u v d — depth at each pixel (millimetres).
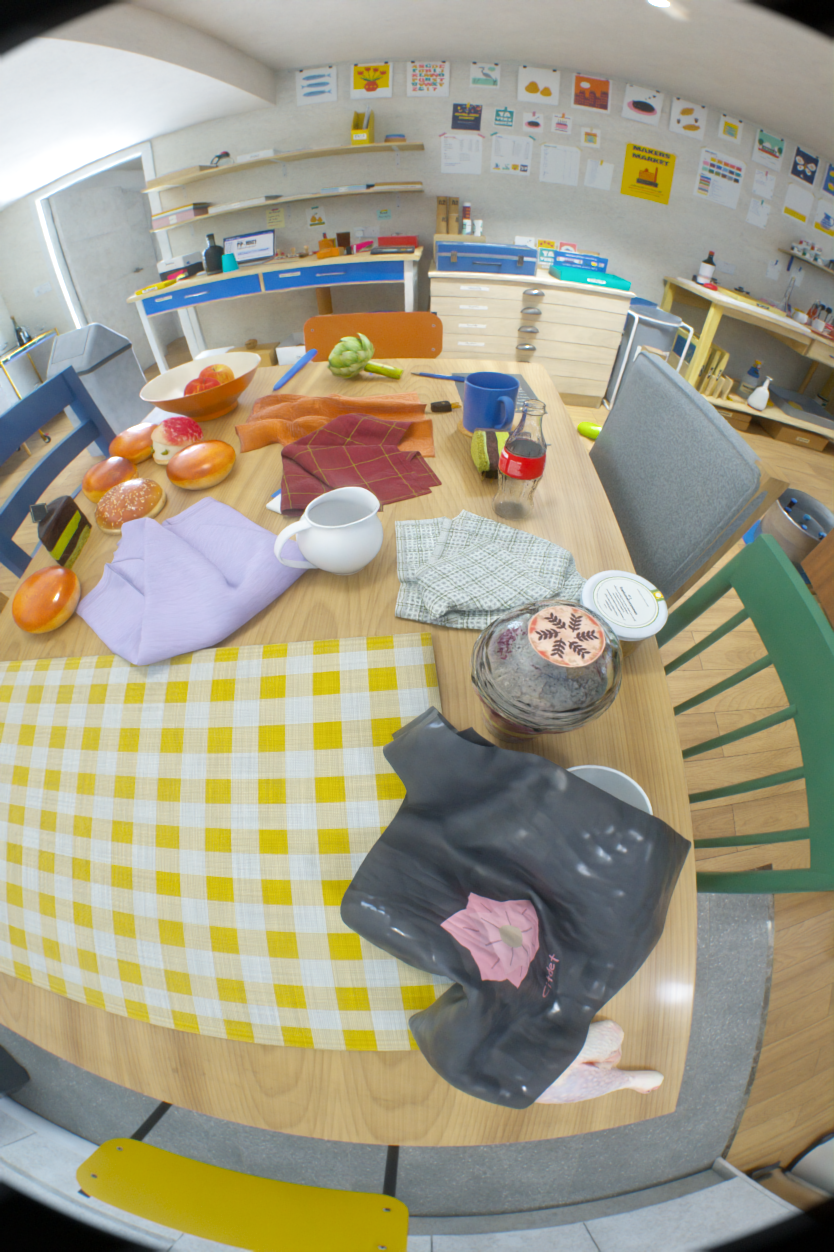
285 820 317
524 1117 149
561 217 1516
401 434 616
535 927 248
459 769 276
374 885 254
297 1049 198
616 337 1717
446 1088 177
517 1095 144
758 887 281
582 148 1044
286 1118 141
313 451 584
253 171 1174
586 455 629
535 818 275
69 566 487
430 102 823
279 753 351
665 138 842
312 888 284
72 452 632
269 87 581
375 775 341
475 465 602
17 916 220
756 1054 456
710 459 438
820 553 1134
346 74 589
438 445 632
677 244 1534
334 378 794
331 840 308
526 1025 202
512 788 297
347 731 362
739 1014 574
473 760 274
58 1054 129
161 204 1238
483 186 1370
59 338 1330
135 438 598
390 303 2132
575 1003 226
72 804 306
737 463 395
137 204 1774
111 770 332
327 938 259
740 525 427
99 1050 152
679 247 1550
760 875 289
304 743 356
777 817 932
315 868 294
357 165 1229
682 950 249
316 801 327
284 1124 135
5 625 435
